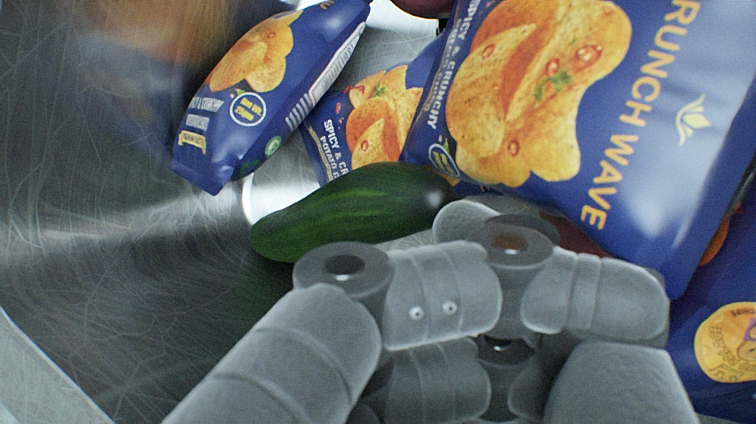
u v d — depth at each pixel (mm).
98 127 253
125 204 285
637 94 132
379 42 303
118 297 253
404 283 106
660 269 132
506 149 157
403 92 241
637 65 131
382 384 116
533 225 153
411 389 119
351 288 101
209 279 296
